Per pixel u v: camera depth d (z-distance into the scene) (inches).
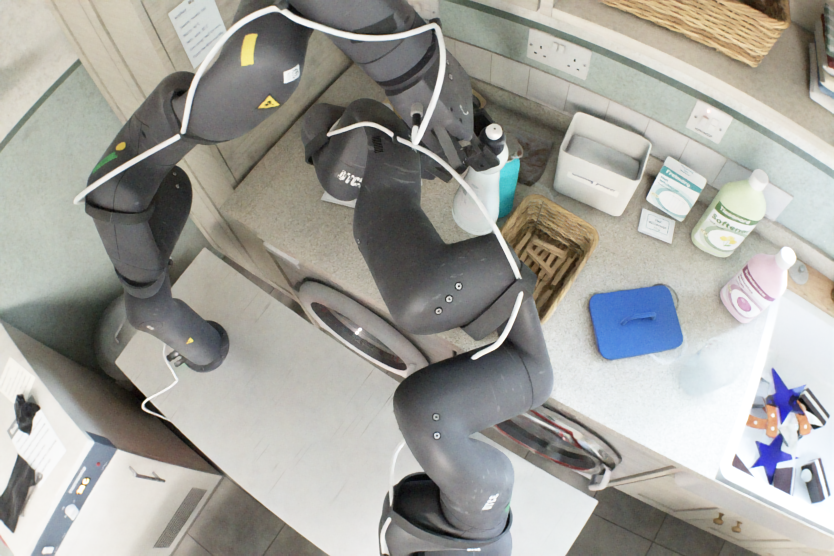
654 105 39.21
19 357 42.82
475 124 23.24
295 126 50.38
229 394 41.49
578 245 41.06
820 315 37.87
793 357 44.30
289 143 49.36
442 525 21.71
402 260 19.80
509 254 19.71
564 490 36.42
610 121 43.53
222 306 45.32
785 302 39.48
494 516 20.74
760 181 32.10
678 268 40.76
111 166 19.15
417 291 19.01
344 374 41.89
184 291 46.26
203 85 15.10
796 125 20.17
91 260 58.68
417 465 38.17
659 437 34.57
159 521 55.73
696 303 39.19
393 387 41.17
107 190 18.89
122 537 48.80
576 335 38.80
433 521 21.82
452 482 18.62
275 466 38.55
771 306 38.81
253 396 41.34
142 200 20.20
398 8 15.75
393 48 16.50
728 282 37.90
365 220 21.92
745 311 36.49
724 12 19.78
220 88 15.07
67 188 50.38
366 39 15.61
